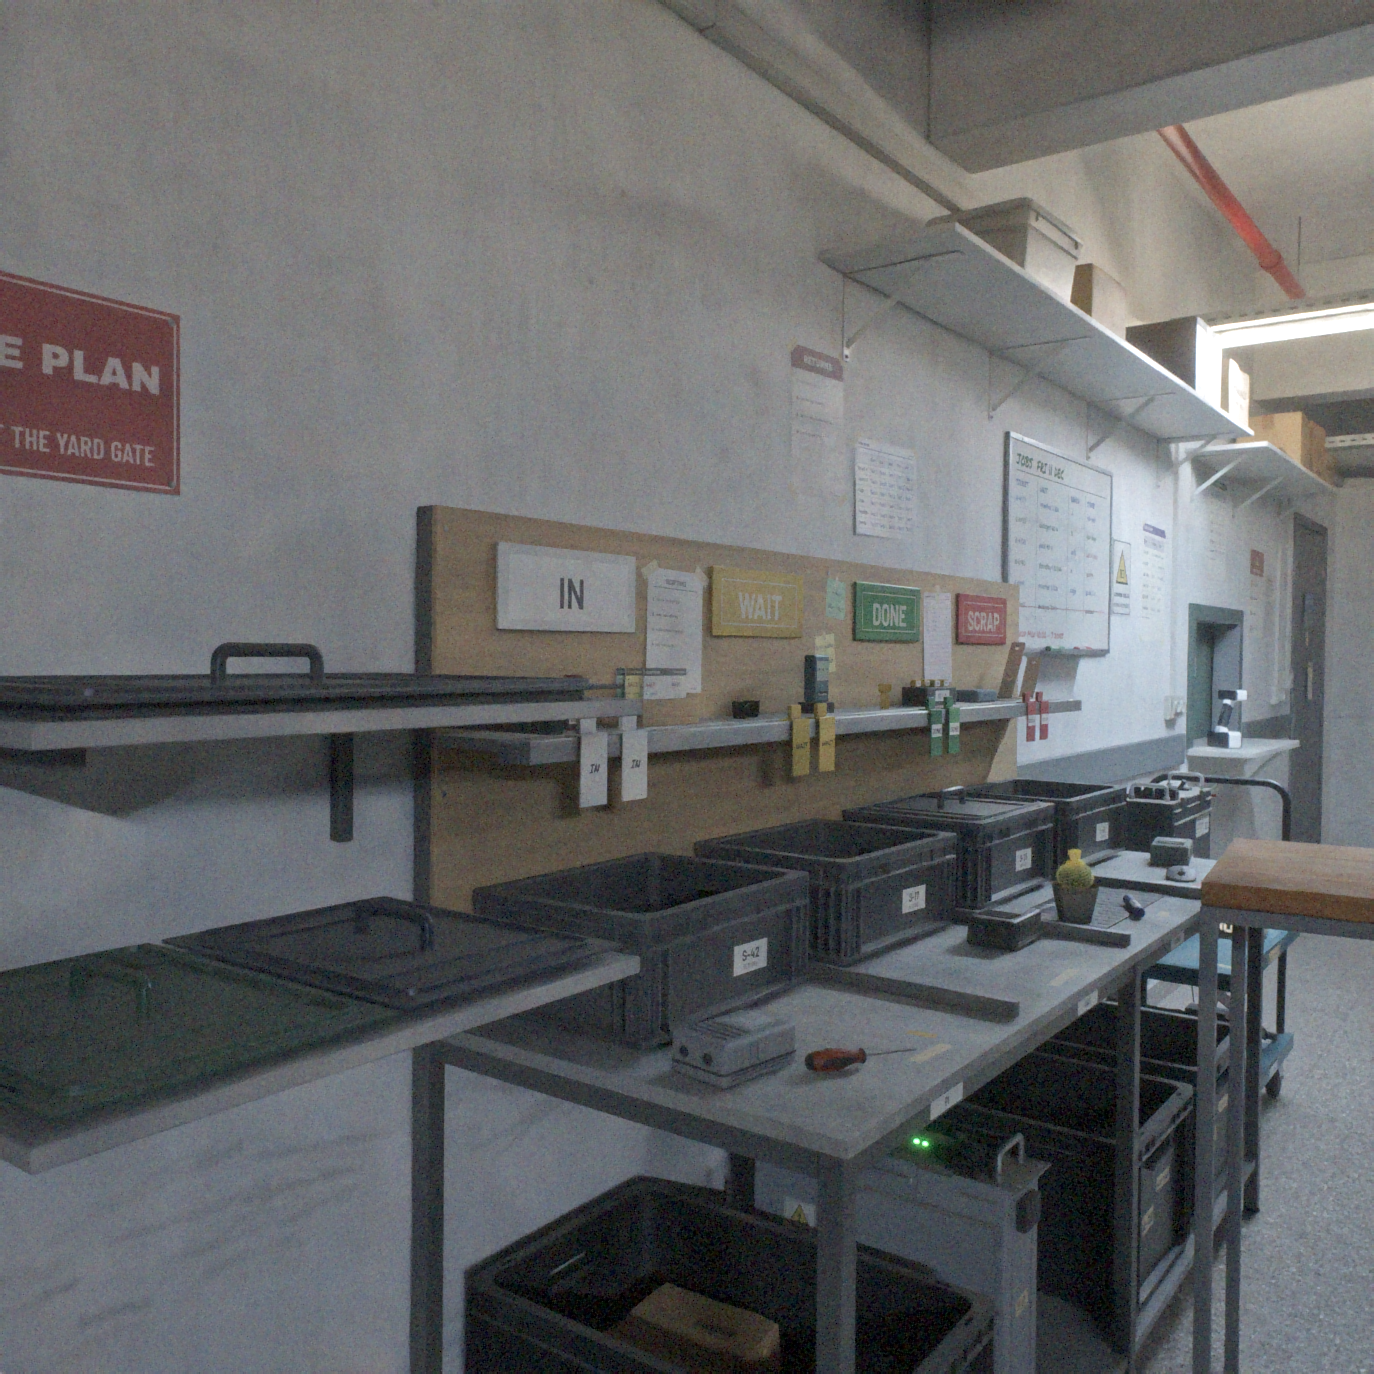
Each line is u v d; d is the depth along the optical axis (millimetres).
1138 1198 2155
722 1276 1854
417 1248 1604
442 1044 1576
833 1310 1228
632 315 1982
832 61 2485
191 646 1364
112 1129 838
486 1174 1755
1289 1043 3573
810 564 2331
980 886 2273
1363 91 3861
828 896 1880
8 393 1198
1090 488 3815
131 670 1308
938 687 2613
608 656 1850
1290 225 5053
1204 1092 1761
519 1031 1553
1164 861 2830
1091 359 3255
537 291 1801
